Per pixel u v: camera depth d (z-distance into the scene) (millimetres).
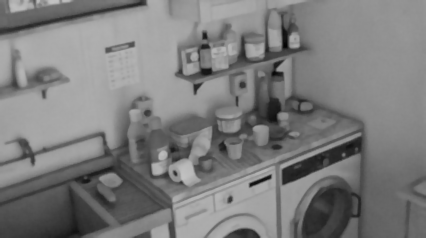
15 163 2775
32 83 2658
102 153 3041
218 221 2835
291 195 3056
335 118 3336
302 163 3035
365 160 3317
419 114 2904
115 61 2947
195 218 2706
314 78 3506
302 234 3119
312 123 3285
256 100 3555
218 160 2930
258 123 3347
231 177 2782
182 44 3151
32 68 2706
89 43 2841
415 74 2861
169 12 3054
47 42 2716
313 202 3102
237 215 2909
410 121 2965
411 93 2914
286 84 3664
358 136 3249
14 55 2640
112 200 2653
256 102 3559
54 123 2842
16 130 2737
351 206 3307
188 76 3089
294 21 3371
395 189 3173
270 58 3300
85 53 2843
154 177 2783
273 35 3373
